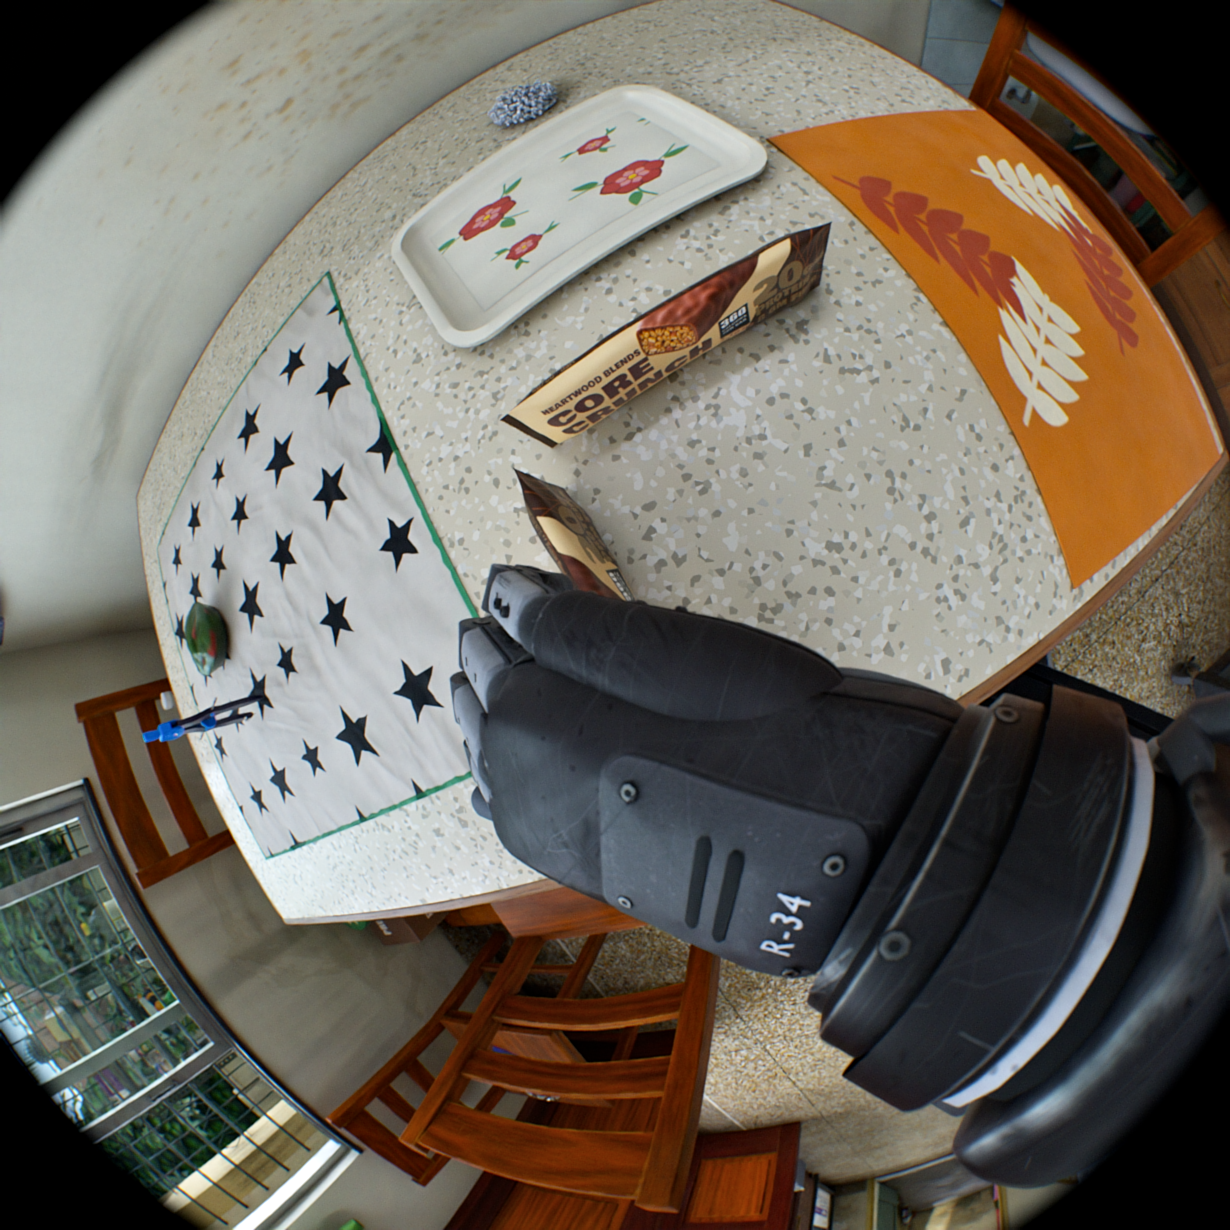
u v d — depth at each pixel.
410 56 0.173
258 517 0.342
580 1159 0.234
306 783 0.358
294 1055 0.551
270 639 0.350
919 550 0.202
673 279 0.220
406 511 0.286
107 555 0.527
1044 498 0.171
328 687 0.329
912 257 0.172
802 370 0.208
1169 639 0.574
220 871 0.727
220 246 0.275
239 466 0.349
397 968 0.991
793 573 0.224
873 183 0.167
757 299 0.181
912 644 0.208
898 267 0.179
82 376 0.243
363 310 0.287
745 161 0.185
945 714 0.051
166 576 0.433
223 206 0.227
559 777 0.074
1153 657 0.605
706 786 0.058
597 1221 0.381
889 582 0.209
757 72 0.164
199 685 0.419
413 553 0.288
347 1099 0.511
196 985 0.478
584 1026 0.462
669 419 0.233
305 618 0.329
